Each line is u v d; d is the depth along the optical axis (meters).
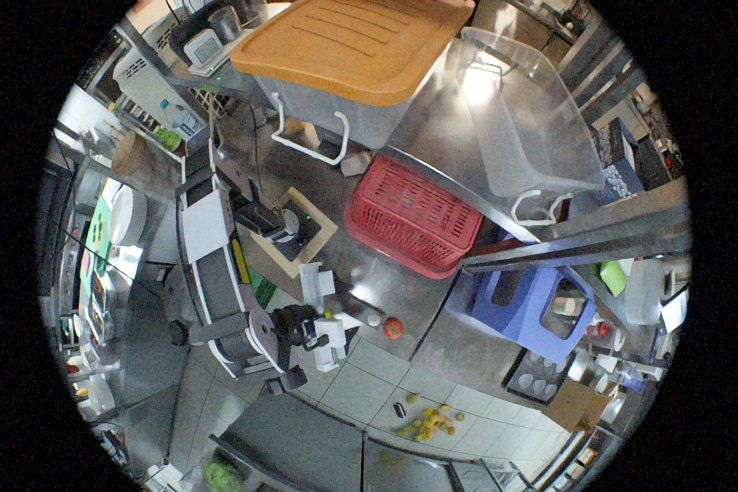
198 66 0.319
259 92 0.337
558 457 1.156
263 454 0.683
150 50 0.260
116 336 0.637
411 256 0.572
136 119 1.264
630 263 0.236
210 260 0.240
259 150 0.784
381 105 0.189
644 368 0.280
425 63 0.176
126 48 0.544
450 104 0.325
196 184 0.250
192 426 1.327
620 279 0.248
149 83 0.469
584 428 0.435
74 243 0.876
